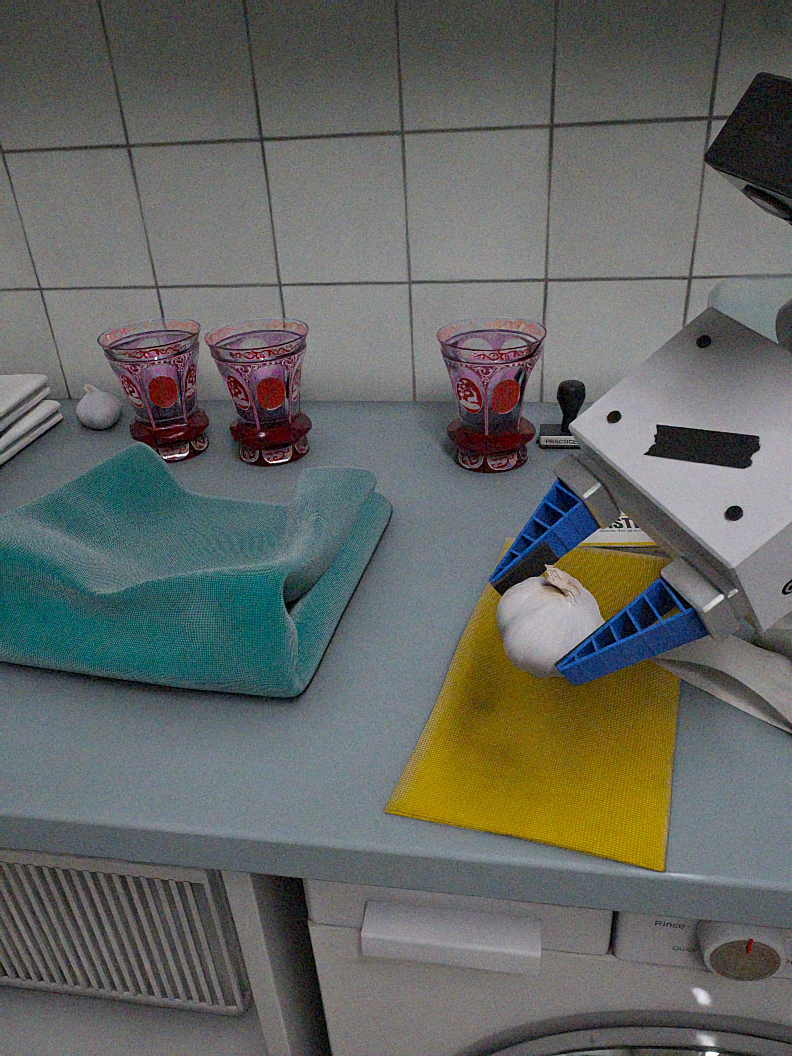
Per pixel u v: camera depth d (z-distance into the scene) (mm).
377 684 553
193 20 812
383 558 687
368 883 457
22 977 878
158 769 498
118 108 866
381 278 915
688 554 333
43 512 661
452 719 515
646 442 348
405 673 561
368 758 496
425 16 780
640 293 880
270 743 511
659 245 852
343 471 725
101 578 578
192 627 531
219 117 855
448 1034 655
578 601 354
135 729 529
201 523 740
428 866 441
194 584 524
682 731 500
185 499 780
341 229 894
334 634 602
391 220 881
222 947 787
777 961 507
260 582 510
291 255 918
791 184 264
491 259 886
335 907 584
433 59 797
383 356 962
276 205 892
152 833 464
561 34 770
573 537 384
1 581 565
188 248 932
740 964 514
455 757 488
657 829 437
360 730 516
